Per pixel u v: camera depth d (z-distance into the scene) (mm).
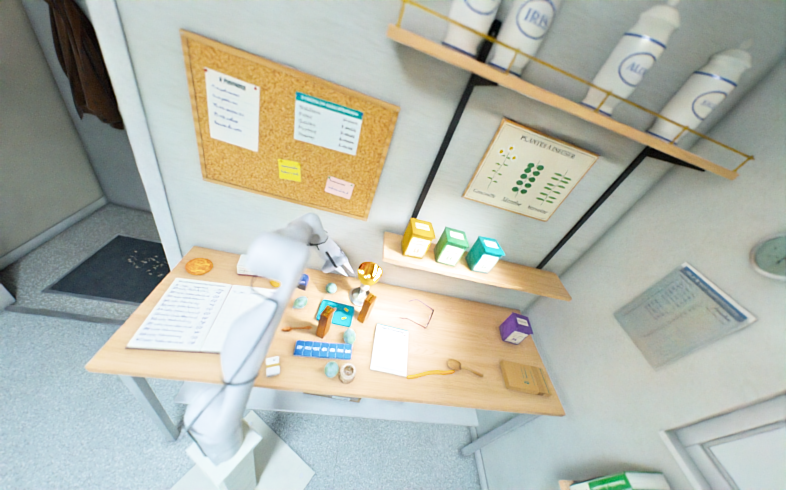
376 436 1632
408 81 816
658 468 866
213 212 1095
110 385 1417
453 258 1096
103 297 1715
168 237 1156
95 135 1920
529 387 1174
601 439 1045
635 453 932
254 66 769
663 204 1025
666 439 854
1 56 1439
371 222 1151
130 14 700
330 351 1010
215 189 1029
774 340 704
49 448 1196
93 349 1506
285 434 1499
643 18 638
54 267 1759
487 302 1539
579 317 1253
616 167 1020
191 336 906
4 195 1588
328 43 751
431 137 927
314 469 1428
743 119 861
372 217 1135
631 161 1006
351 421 1648
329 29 731
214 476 743
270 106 837
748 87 855
